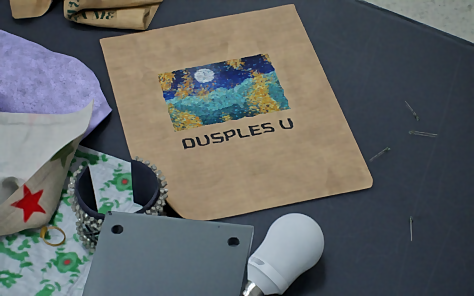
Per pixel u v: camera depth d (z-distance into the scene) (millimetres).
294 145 1059
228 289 751
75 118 1056
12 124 1052
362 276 959
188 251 772
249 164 1044
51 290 955
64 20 1187
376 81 1114
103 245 777
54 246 983
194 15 1185
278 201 1013
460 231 988
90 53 1152
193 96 1105
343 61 1134
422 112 1085
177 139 1067
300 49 1144
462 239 982
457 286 949
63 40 1166
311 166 1041
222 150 1057
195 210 1006
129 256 771
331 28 1168
